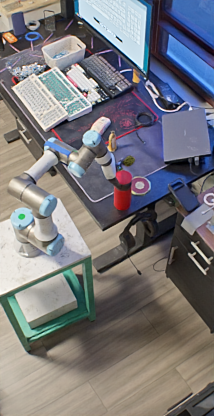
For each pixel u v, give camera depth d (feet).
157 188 6.823
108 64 8.265
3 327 8.052
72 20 9.405
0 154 10.425
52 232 5.472
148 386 7.472
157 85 8.010
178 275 7.965
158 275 8.696
